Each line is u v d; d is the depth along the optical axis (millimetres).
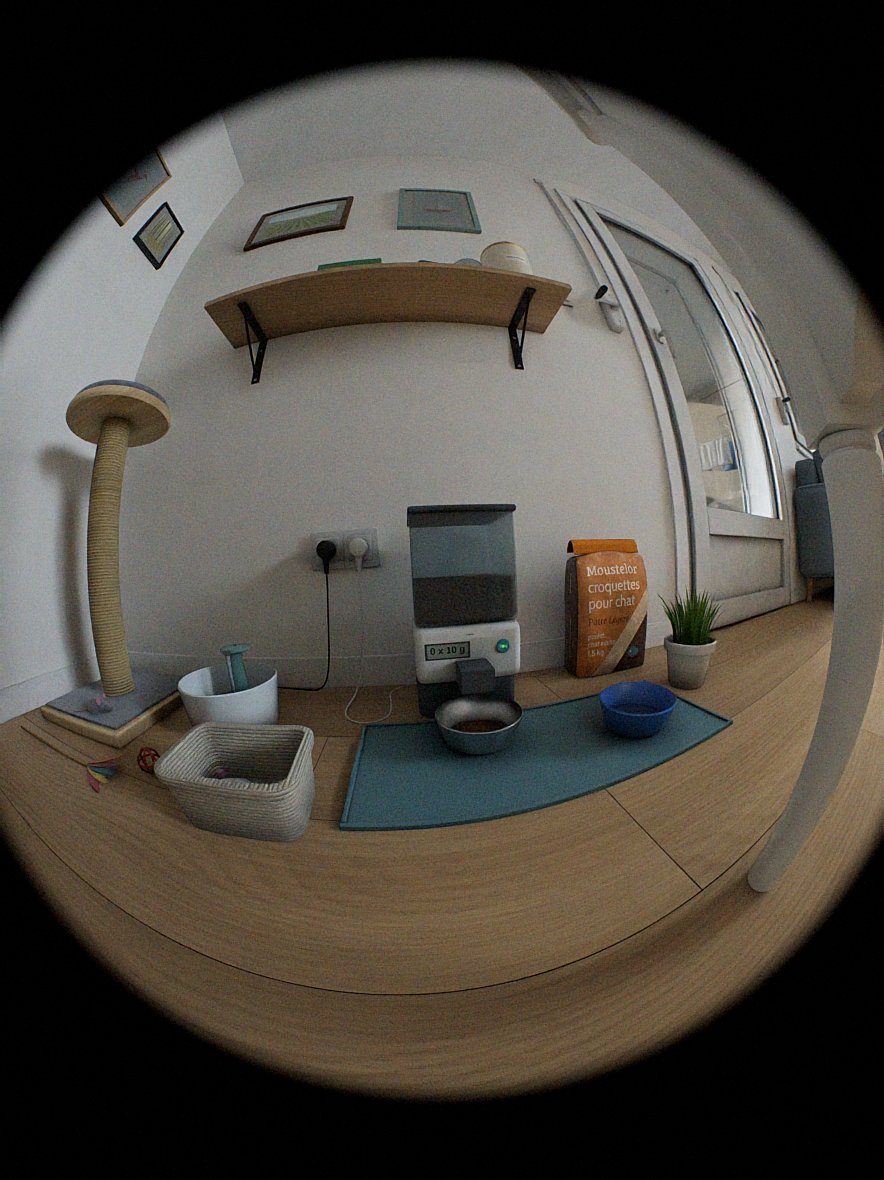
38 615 283
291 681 646
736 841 124
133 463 572
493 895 163
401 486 671
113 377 444
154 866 115
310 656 662
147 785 221
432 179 616
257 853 187
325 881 173
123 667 403
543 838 221
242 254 560
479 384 681
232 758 291
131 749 278
